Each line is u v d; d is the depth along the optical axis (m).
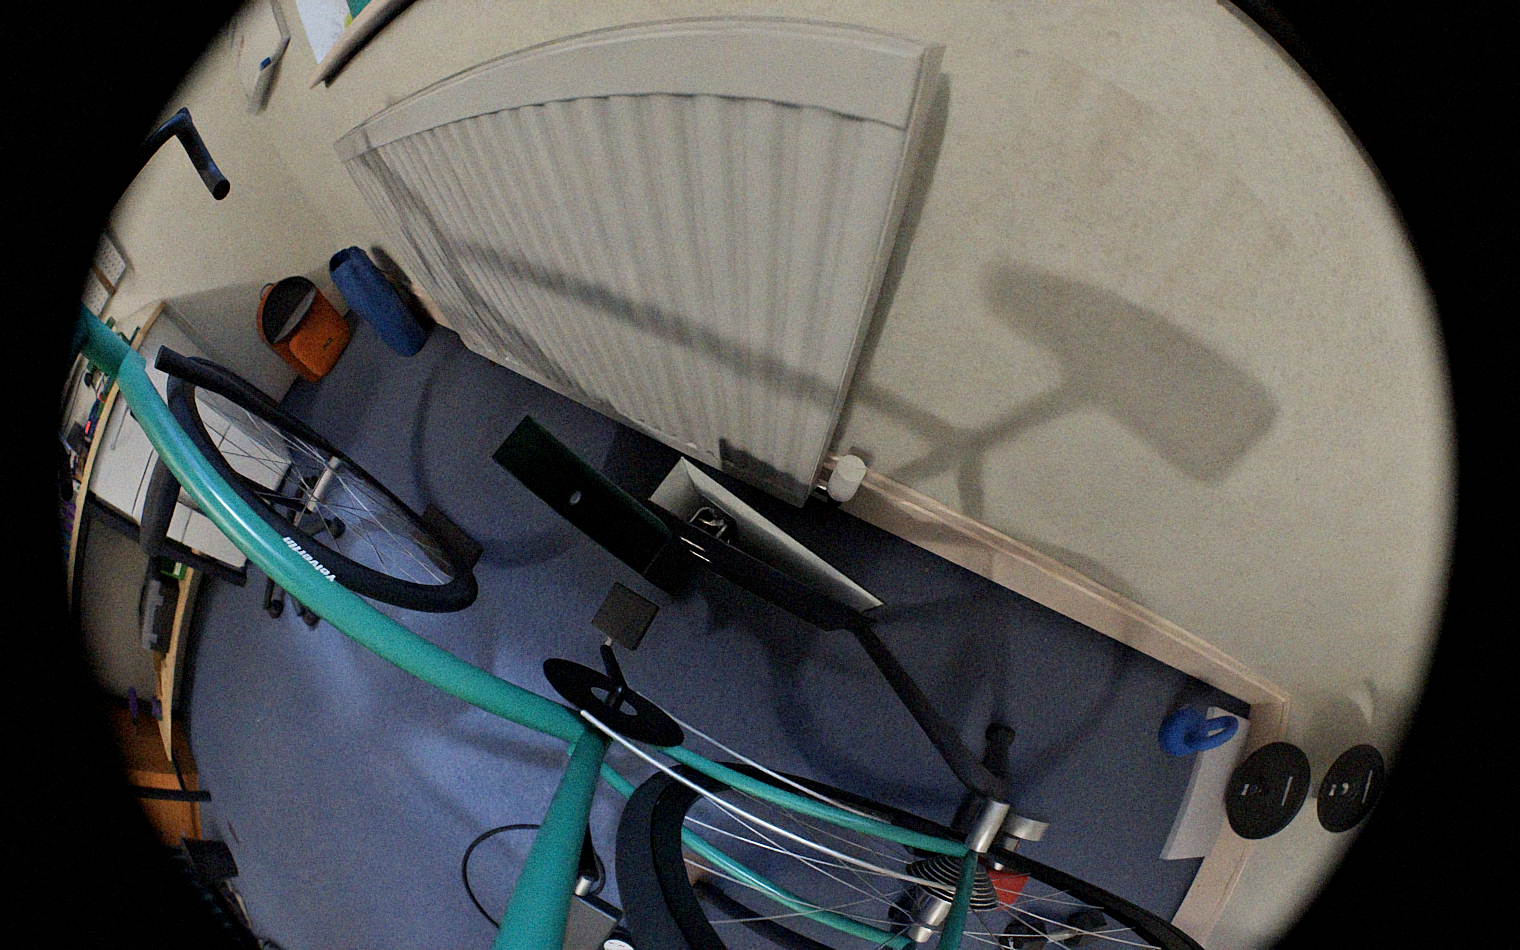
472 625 0.666
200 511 0.326
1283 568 0.232
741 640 0.676
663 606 0.698
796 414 0.418
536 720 0.314
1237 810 0.284
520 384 0.904
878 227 0.199
